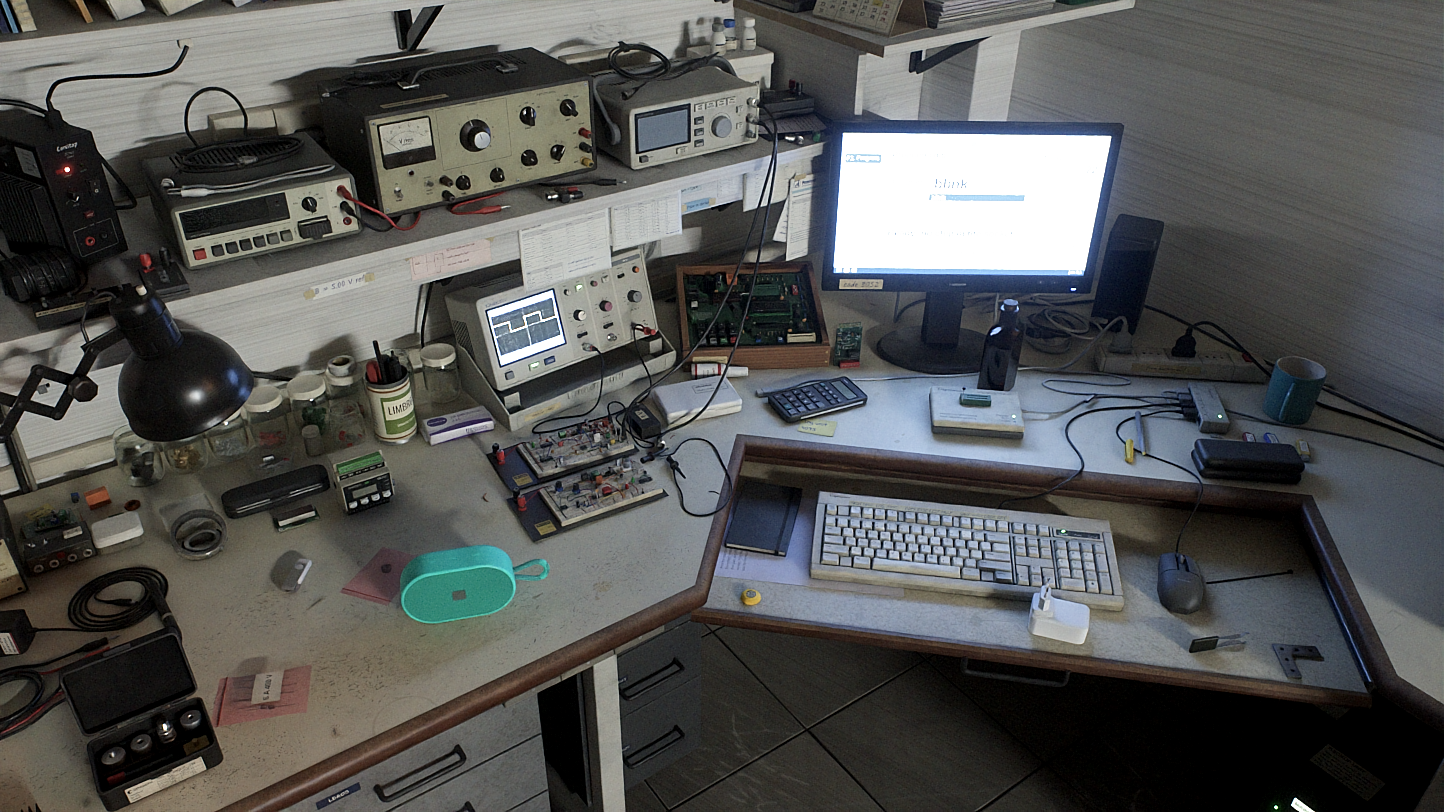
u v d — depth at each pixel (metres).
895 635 1.517
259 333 1.749
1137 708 2.264
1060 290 1.879
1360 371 1.898
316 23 1.585
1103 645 1.510
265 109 1.577
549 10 1.788
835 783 2.095
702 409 1.770
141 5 1.169
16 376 1.233
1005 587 1.578
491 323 1.746
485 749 1.601
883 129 1.734
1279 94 1.865
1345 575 1.505
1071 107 2.223
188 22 1.176
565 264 1.606
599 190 1.579
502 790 1.668
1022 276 1.866
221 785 1.190
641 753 2.014
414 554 1.516
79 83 1.444
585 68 1.842
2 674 1.309
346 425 1.782
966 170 1.772
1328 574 1.532
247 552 1.515
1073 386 1.916
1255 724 2.231
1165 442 1.773
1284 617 1.561
